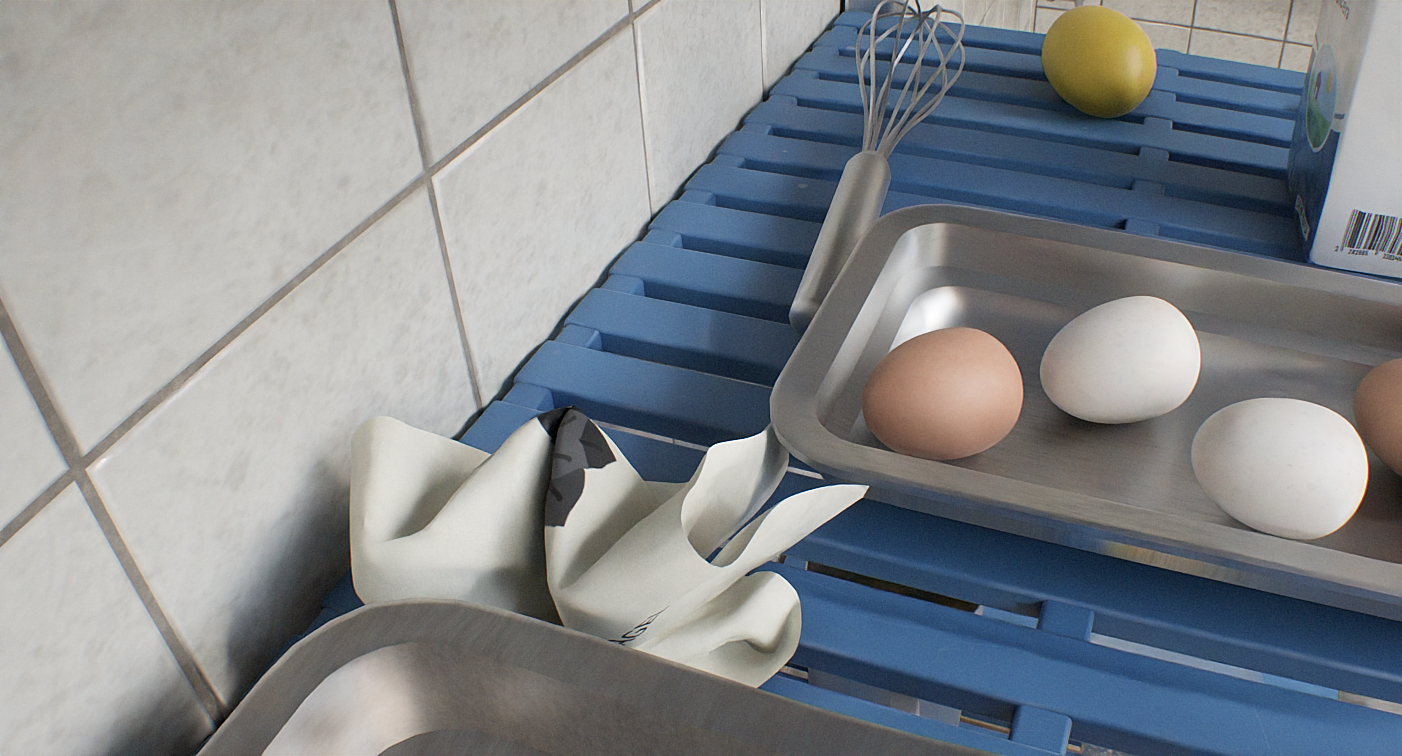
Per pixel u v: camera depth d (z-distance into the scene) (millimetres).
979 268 425
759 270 470
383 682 241
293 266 302
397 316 353
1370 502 338
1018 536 339
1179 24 1695
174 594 280
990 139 562
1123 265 399
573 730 238
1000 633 309
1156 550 282
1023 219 417
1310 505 302
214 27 255
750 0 584
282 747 220
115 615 262
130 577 266
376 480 296
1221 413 321
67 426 238
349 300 328
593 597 248
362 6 304
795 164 550
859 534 344
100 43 225
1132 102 559
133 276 249
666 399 403
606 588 246
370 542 277
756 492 326
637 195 503
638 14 470
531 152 410
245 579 306
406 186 344
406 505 298
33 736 241
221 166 268
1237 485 310
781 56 647
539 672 230
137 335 253
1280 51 1650
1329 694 729
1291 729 275
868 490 329
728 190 529
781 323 439
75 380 238
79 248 232
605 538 271
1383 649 292
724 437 391
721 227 501
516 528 285
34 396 229
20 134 211
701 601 285
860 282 387
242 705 224
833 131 577
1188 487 350
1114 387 352
